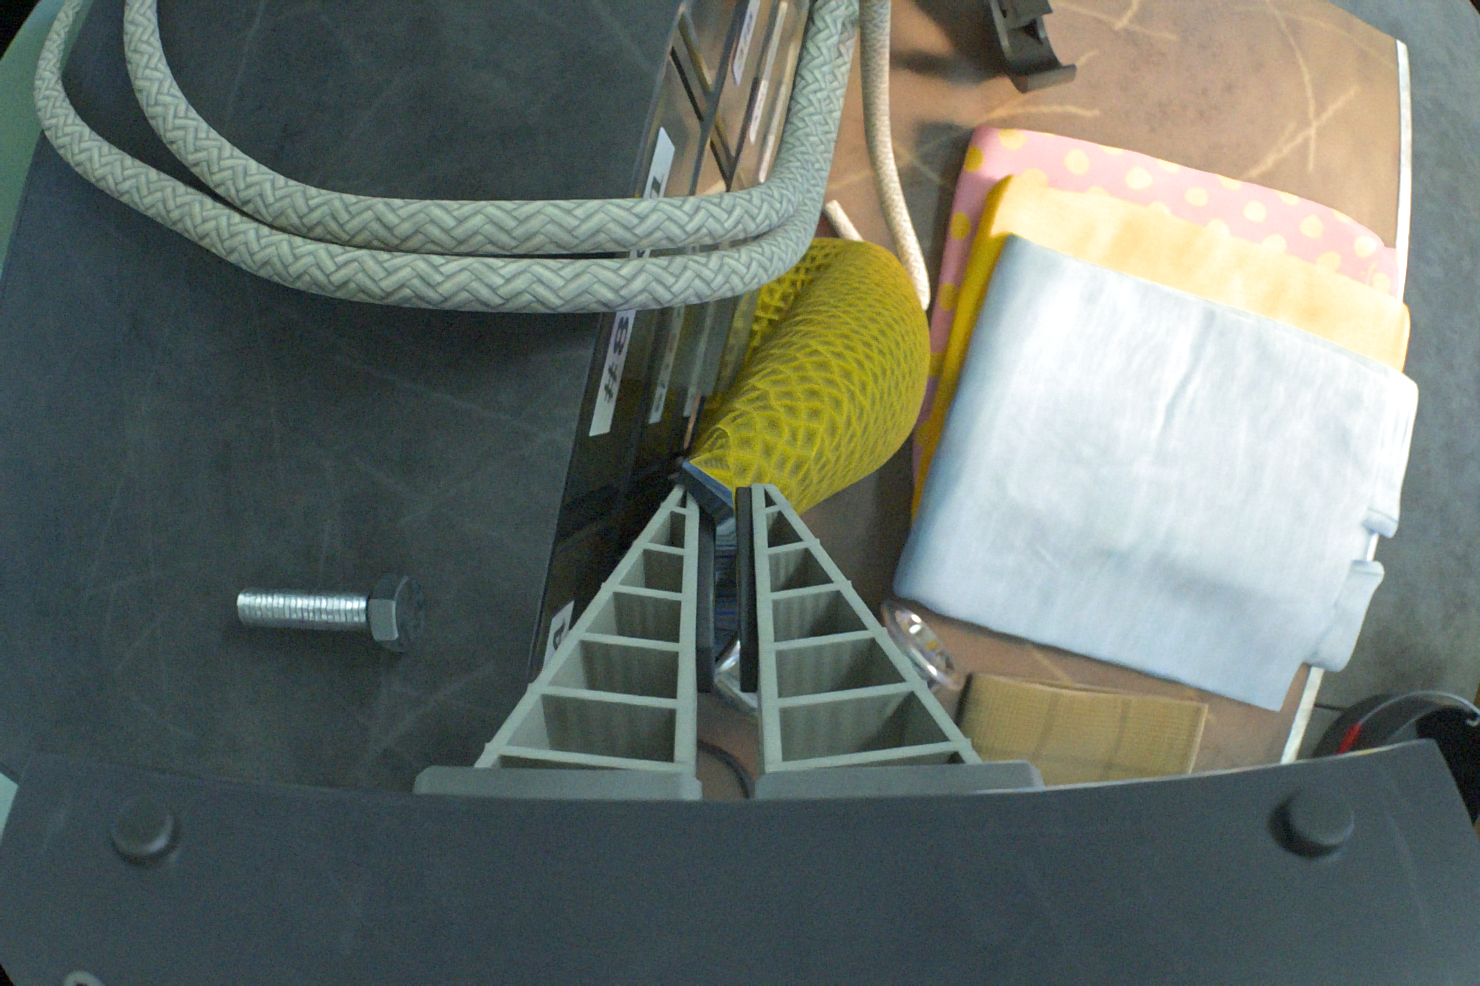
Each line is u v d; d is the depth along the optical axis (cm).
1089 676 60.3
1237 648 57.7
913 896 6.5
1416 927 5.7
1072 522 55.4
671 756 10.9
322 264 16.8
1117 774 60.2
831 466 19.8
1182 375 56.0
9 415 19.3
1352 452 54.7
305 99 18.3
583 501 23.0
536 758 9.8
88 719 20.0
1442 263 141.7
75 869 6.0
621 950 6.1
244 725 19.7
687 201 18.2
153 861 6.2
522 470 18.8
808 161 23.1
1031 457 54.9
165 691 19.7
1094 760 59.9
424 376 18.7
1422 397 144.5
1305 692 59.6
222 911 6.0
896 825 7.0
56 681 20.0
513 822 6.9
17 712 20.2
